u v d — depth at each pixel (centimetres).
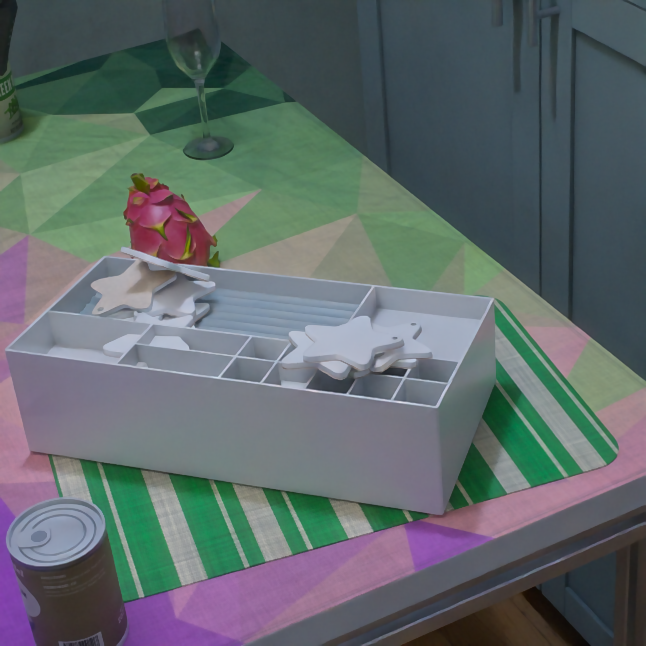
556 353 130.3
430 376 114.9
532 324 134.4
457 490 115.9
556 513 113.2
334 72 275.1
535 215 184.8
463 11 186.3
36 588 99.2
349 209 154.9
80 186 164.2
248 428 114.6
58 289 146.3
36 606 100.5
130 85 185.9
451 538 111.6
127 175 165.5
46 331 124.4
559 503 113.8
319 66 273.0
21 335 120.5
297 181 161.0
